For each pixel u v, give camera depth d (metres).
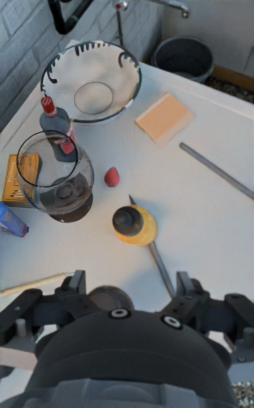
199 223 0.454
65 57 0.591
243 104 0.505
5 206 0.438
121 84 0.570
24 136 0.611
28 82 0.861
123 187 0.513
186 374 0.085
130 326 0.109
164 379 0.081
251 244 0.419
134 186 0.508
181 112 0.525
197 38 1.349
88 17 0.936
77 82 0.606
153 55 1.499
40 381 0.099
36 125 0.613
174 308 0.160
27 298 0.201
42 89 0.564
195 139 0.509
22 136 0.612
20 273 0.505
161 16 1.377
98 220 0.503
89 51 0.587
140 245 0.454
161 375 0.083
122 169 0.526
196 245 0.443
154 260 0.453
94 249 0.486
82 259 0.485
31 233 0.527
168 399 0.059
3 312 0.184
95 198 0.520
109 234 0.489
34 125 0.615
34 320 0.204
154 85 0.573
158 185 0.497
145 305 0.431
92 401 0.060
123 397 0.066
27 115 0.628
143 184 0.505
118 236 0.451
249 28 1.153
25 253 0.516
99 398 0.068
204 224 0.452
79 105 0.589
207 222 0.451
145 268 0.452
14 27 0.725
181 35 1.374
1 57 0.737
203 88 0.539
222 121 0.507
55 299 0.208
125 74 0.564
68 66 0.601
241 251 0.420
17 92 0.837
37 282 0.483
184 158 0.502
